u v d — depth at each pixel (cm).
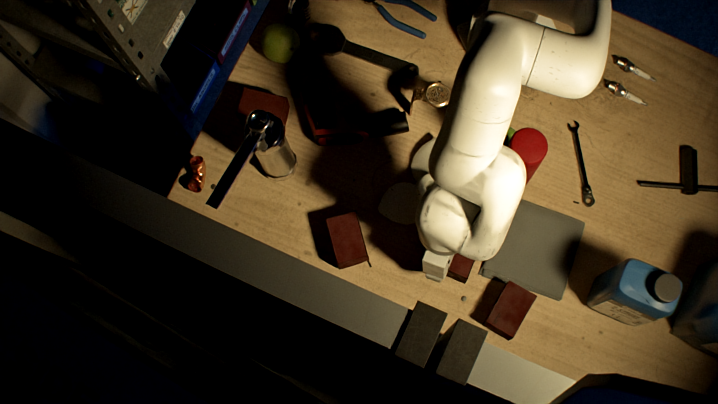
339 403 118.7
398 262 131.5
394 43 140.2
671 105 136.6
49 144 77.4
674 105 136.6
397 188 129.7
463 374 71.3
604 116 136.4
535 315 129.0
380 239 132.4
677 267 130.1
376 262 131.5
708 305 112.2
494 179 98.6
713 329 110.8
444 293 130.1
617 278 111.3
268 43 134.2
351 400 118.8
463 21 140.9
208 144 136.7
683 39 235.7
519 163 99.8
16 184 133.6
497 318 124.0
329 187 134.5
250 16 179.0
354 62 139.5
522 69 98.0
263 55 140.2
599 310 125.3
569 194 133.4
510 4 115.9
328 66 139.4
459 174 99.7
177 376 54.8
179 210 75.5
